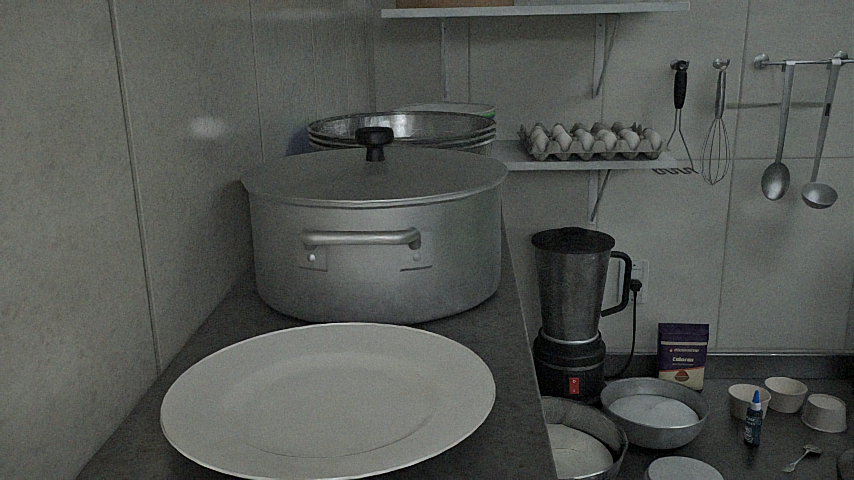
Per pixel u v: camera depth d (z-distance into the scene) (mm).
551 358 1871
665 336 1956
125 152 496
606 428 1681
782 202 1981
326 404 487
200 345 587
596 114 1936
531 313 2093
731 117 1926
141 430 470
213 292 667
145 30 529
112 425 476
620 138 1685
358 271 594
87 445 445
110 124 475
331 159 694
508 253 791
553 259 1799
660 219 2006
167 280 564
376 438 447
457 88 1932
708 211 1995
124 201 493
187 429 439
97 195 458
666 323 1964
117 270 483
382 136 660
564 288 1813
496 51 1903
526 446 443
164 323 558
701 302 2065
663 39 1880
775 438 1798
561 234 1838
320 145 937
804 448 1738
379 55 1917
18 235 377
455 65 1916
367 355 541
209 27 663
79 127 437
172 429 436
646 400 1843
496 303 658
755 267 2032
